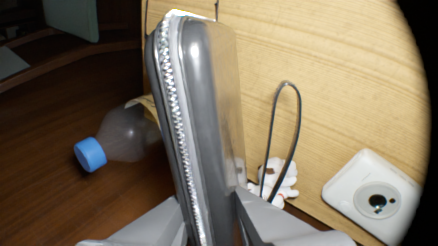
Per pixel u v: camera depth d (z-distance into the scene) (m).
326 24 0.193
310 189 0.282
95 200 0.335
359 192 0.201
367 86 0.192
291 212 0.355
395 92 0.177
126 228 0.076
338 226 0.275
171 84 0.065
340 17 0.183
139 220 0.082
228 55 0.101
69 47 0.947
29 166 0.370
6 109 0.505
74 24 0.699
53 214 0.303
